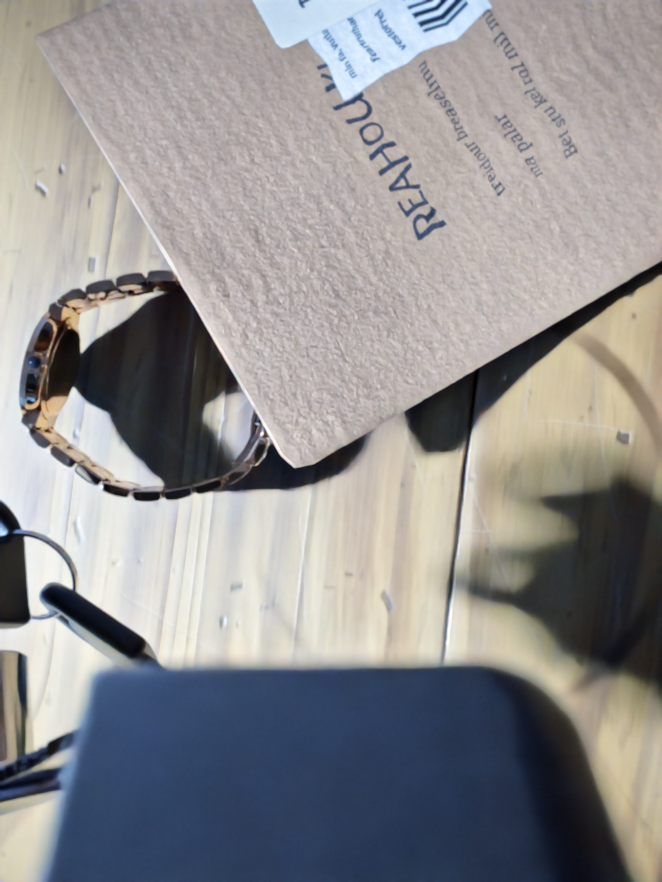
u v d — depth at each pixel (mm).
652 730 197
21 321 211
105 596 207
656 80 196
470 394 202
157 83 198
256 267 187
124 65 199
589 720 198
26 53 212
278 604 204
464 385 202
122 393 208
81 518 208
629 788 197
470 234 196
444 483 202
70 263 210
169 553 206
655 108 196
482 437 201
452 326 193
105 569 208
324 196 194
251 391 181
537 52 199
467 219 197
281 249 189
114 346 209
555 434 200
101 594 207
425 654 201
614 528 199
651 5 197
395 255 194
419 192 197
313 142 197
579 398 200
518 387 201
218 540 206
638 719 197
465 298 194
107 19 202
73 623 138
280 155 195
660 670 197
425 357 191
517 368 201
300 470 204
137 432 208
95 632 134
